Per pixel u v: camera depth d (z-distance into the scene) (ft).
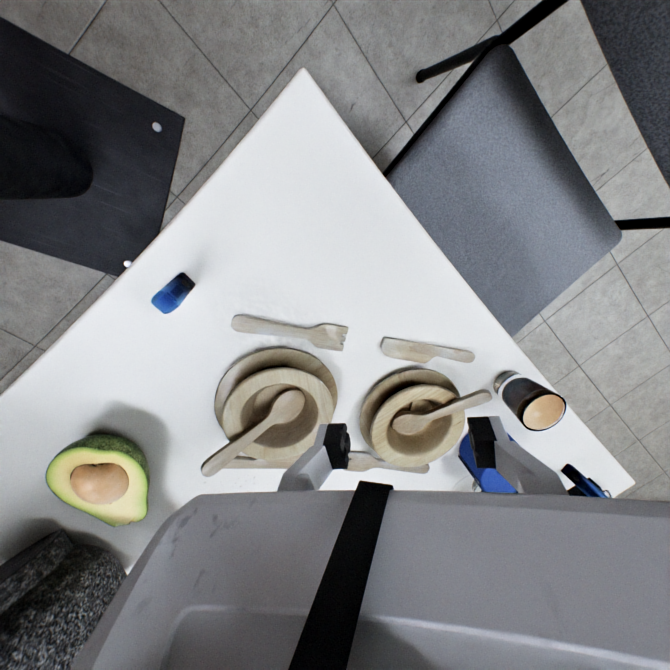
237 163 0.924
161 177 2.959
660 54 1.422
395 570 0.350
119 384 1.100
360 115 3.093
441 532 0.370
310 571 0.367
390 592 0.336
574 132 3.522
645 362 4.922
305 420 1.203
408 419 1.280
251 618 0.353
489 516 0.374
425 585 0.334
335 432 0.575
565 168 1.996
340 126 0.937
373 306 1.161
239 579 0.379
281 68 2.868
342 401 1.291
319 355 1.195
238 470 1.321
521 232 2.096
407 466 1.323
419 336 1.243
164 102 2.816
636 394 5.138
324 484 1.435
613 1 1.386
